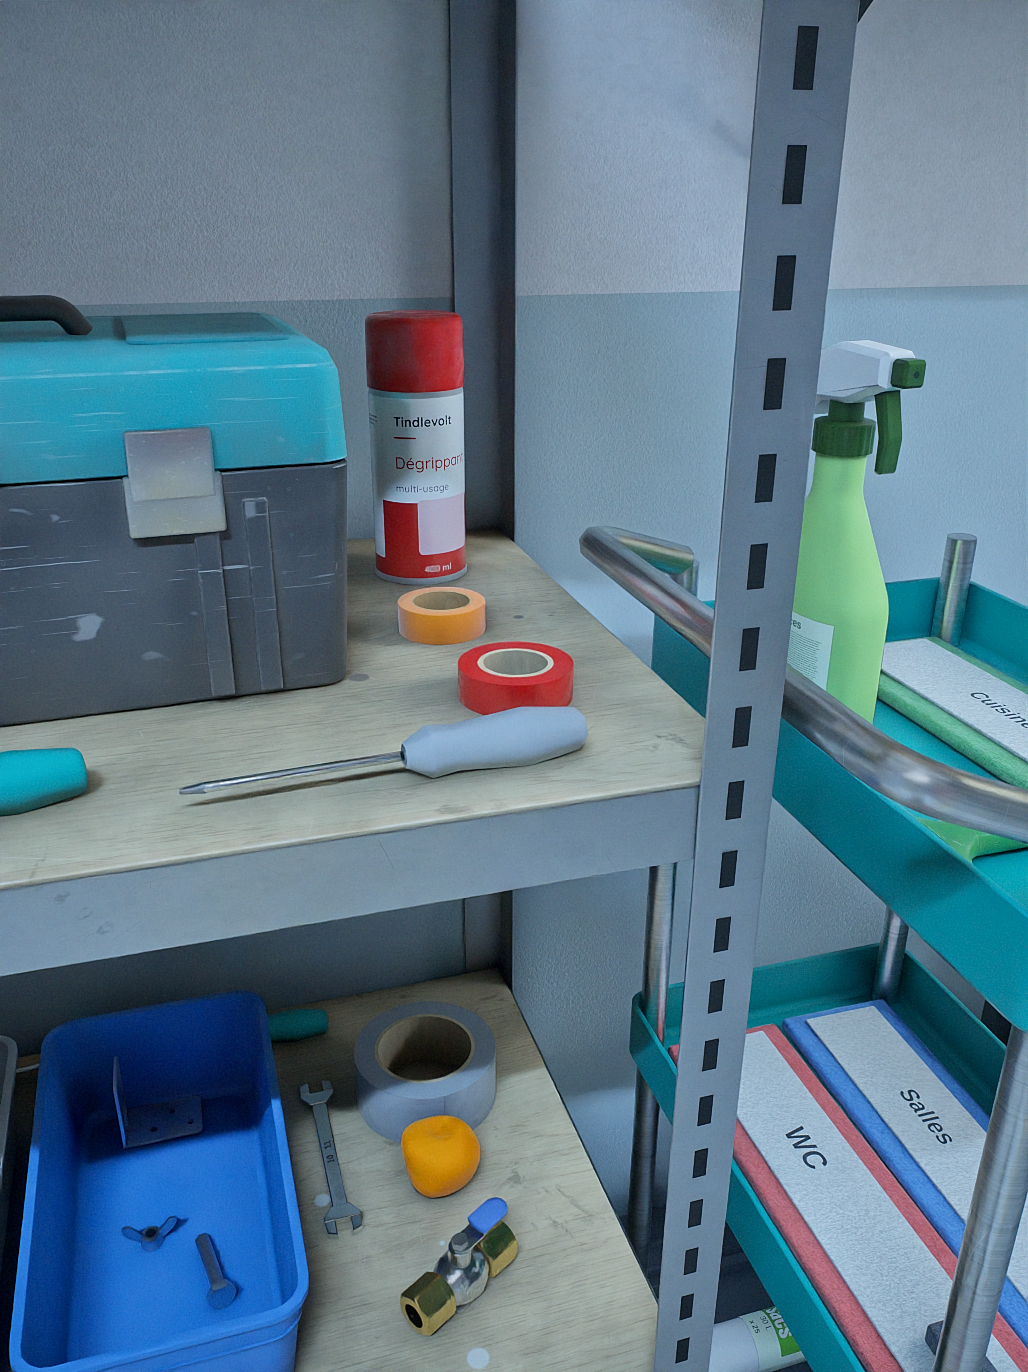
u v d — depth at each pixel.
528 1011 1.138
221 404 0.541
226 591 0.578
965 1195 0.866
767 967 1.060
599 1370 0.721
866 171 0.899
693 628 0.619
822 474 0.725
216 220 0.776
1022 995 0.511
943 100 0.895
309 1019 0.992
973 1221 0.579
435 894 0.504
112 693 0.582
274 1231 0.802
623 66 0.815
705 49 0.827
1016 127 0.922
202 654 0.589
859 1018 1.051
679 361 0.915
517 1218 0.827
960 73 0.890
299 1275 0.680
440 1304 0.734
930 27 0.869
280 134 0.767
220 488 0.550
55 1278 0.736
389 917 1.044
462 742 0.519
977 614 0.928
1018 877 0.624
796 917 1.196
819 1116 0.939
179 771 0.530
